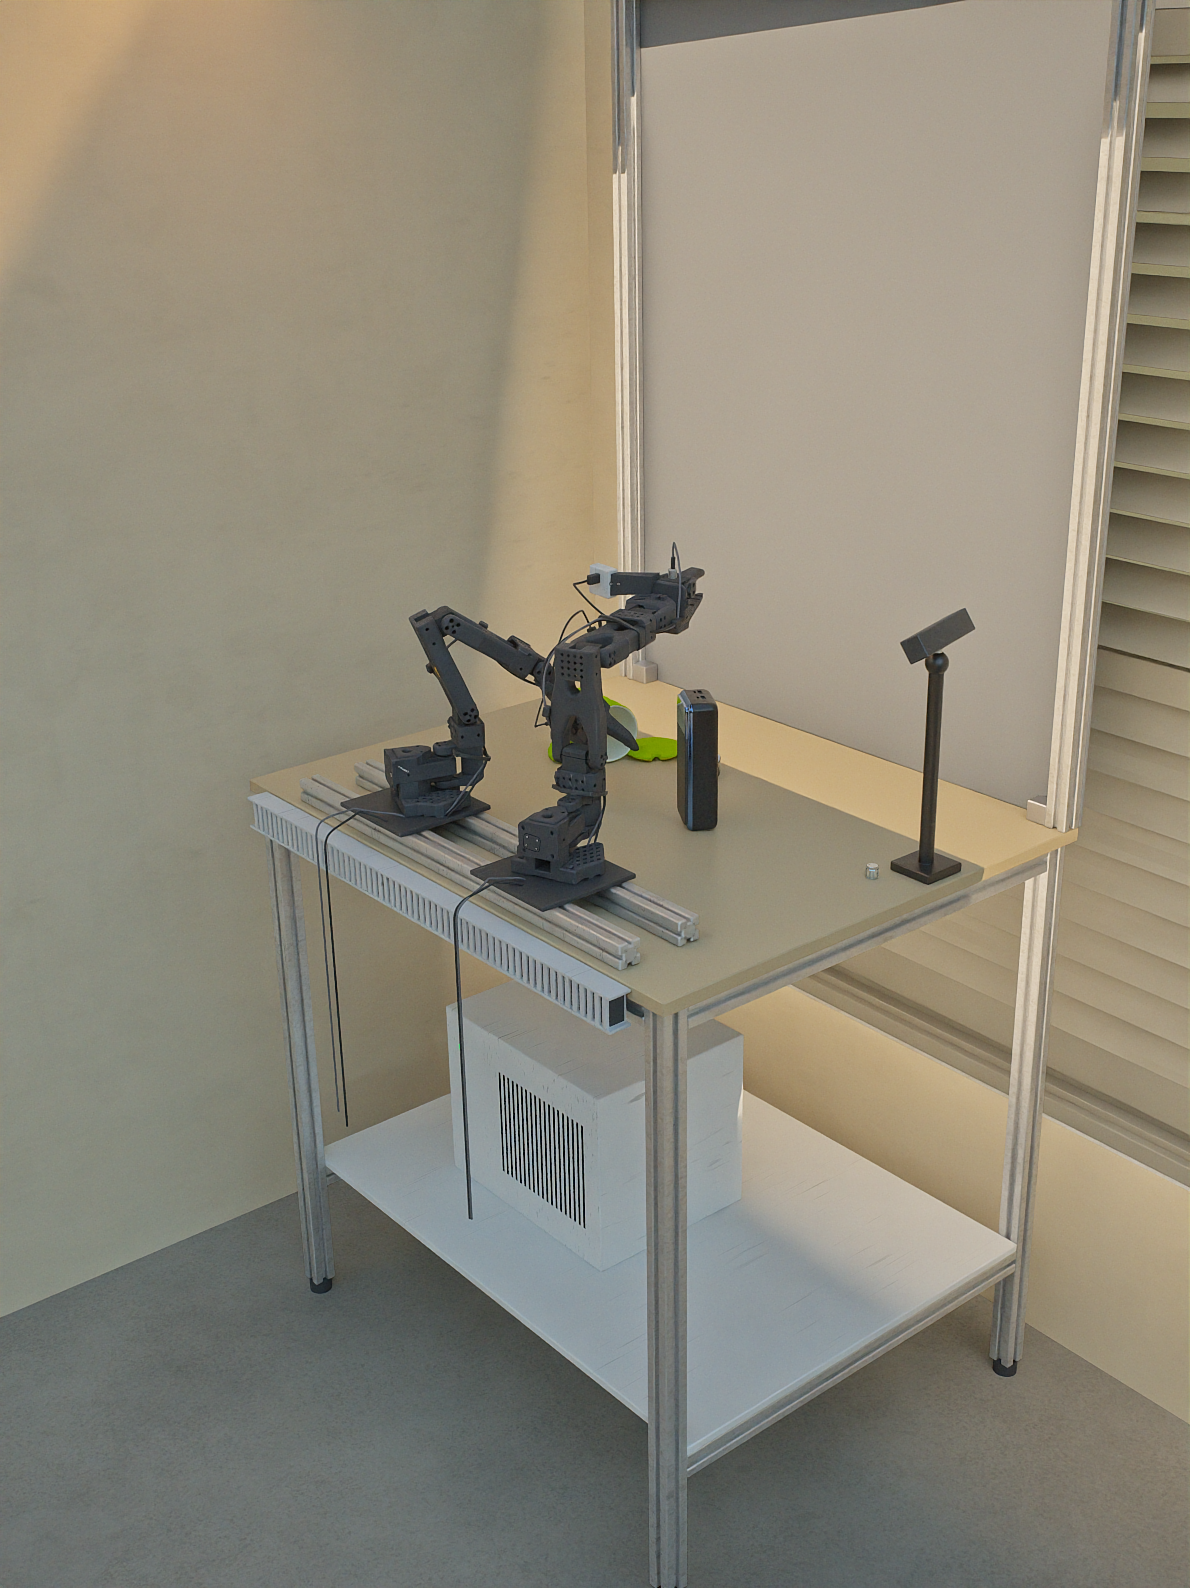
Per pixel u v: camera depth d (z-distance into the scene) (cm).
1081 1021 253.5
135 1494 240.1
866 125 225.8
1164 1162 241.3
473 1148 263.1
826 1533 231.3
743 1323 234.2
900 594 241.0
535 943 201.6
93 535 248.6
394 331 268.8
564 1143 243.4
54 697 251.7
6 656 245.8
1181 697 226.4
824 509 247.8
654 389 268.4
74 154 232.5
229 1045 286.7
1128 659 231.2
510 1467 243.2
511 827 223.6
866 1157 287.9
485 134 268.9
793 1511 234.9
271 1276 282.5
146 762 263.4
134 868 267.1
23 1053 264.4
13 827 253.4
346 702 282.1
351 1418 252.6
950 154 217.2
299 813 237.9
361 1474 242.6
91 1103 274.0
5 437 237.3
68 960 264.7
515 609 297.5
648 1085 195.2
